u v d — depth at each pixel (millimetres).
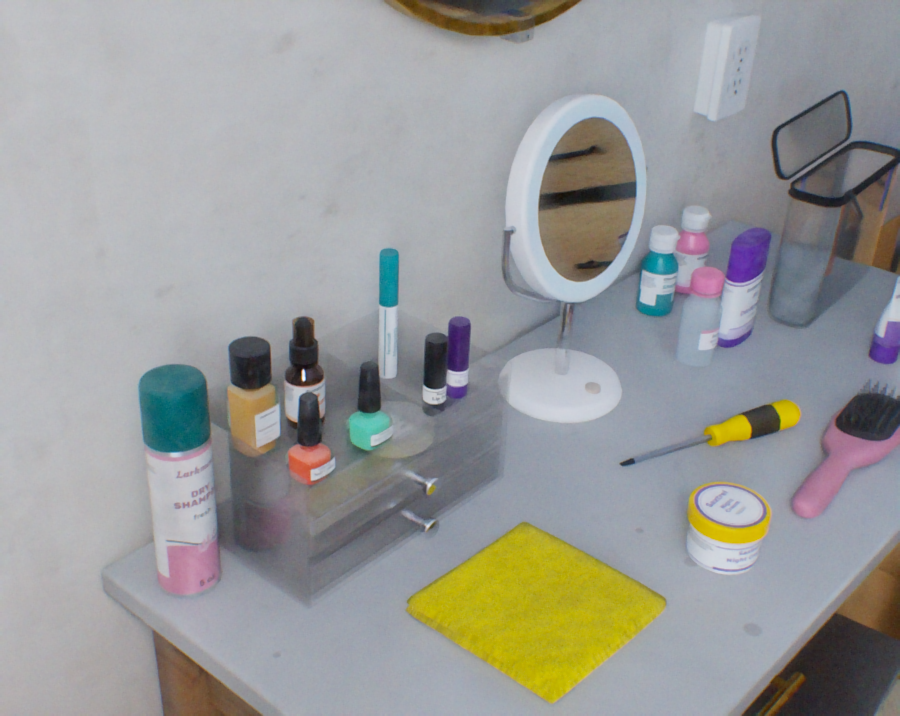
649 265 1362
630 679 899
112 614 1033
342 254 1083
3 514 904
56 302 868
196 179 923
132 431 970
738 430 1160
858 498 1107
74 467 939
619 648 918
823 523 1072
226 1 883
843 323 1397
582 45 1248
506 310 1327
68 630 1001
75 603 995
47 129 811
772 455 1159
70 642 1008
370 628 930
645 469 1128
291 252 1032
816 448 1173
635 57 1335
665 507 1080
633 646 928
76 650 1016
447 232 1191
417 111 1089
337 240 1071
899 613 1805
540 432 1172
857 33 1766
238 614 937
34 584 953
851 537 1058
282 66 947
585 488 1098
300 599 954
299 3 936
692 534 1010
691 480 1117
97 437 945
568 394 1200
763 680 918
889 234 2151
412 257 1163
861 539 1056
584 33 1243
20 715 996
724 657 924
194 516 914
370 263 1118
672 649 928
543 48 1199
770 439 1182
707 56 1441
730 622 957
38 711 1010
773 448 1169
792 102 1689
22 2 766
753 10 1501
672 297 1384
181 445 877
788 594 989
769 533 1056
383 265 1021
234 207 963
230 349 921
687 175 1534
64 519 951
